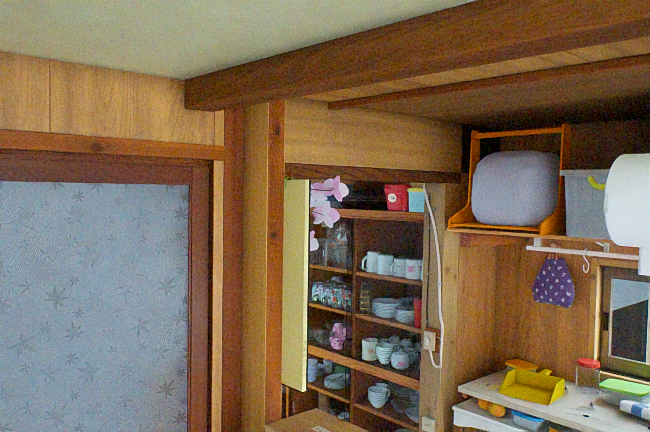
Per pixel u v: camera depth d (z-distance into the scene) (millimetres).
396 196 2542
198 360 1584
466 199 2388
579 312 2292
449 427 2378
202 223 1573
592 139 2242
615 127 2178
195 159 1547
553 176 1939
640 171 632
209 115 1556
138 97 1420
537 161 1919
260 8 897
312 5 879
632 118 2099
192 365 1572
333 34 1040
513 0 799
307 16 935
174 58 1253
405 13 910
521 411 2041
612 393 2186
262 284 1578
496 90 1576
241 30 1023
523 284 2470
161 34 1059
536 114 2036
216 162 1577
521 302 2478
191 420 1577
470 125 2384
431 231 2341
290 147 1749
